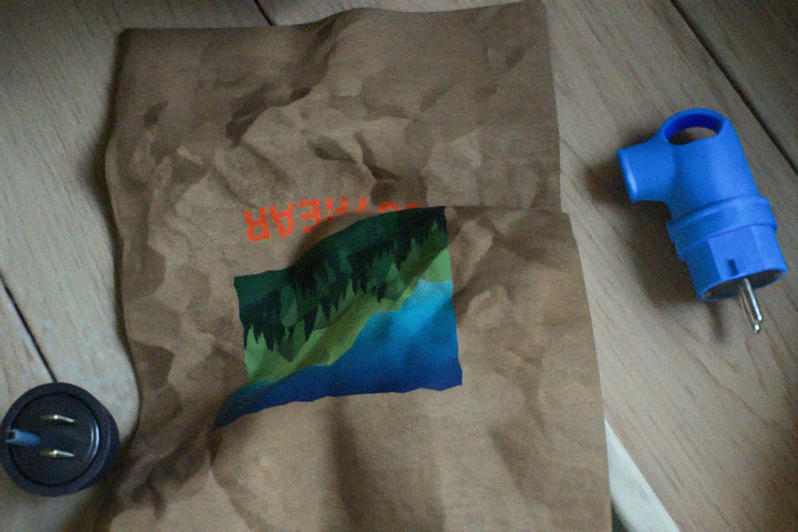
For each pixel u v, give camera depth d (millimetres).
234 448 411
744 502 455
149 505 413
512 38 502
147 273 481
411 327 417
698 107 494
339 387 411
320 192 487
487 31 504
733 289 457
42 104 509
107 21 517
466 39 504
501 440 402
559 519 395
